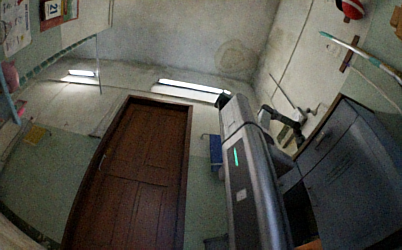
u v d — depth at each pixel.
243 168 0.592
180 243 0.978
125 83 2.359
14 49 0.390
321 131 0.816
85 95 1.936
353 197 0.493
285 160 0.685
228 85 3.035
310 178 0.829
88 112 1.720
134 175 1.405
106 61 2.837
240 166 0.612
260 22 2.513
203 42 2.804
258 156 0.575
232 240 0.456
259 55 2.946
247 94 2.941
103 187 1.228
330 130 0.745
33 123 1.305
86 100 1.867
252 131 0.674
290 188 0.992
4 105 0.252
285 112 1.971
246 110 0.818
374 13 0.591
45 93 1.740
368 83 0.796
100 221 0.992
